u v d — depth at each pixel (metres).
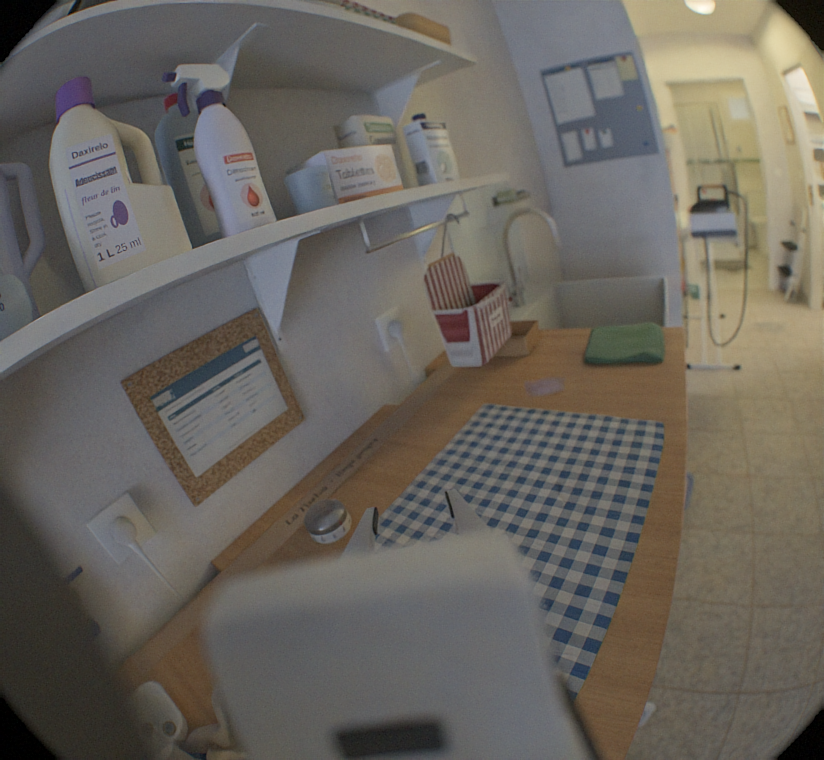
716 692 0.691
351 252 0.833
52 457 0.383
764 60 1.647
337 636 0.057
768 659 0.673
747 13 1.162
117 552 0.441
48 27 0.117
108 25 0.206
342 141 0.682
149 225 0.328
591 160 1.769
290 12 0.373
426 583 0.061
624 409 0.646
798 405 1.536
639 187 1.709
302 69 0.585
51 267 0.372
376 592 0.060
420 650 0.056
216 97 0.368
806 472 1.186
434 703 0.054
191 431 0.551
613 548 0.410
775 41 1.149
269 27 0.395
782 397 1.644
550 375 0.834
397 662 0.056
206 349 0.571
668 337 0.827
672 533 0.398
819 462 1.182
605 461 0.544
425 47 0.632
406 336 0.981
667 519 0.418
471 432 0.718
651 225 1.772
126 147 0.431
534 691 0.055
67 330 0.237
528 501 0.525
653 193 1.684
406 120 0.969
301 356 0.737
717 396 1.880
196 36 0.338
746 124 3.411
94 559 0.418
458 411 0.810
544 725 0.054
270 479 0.682
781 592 0.843
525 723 0.054
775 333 2.201
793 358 1.880
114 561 0.443
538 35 1.531
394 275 0.953
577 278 2.152
